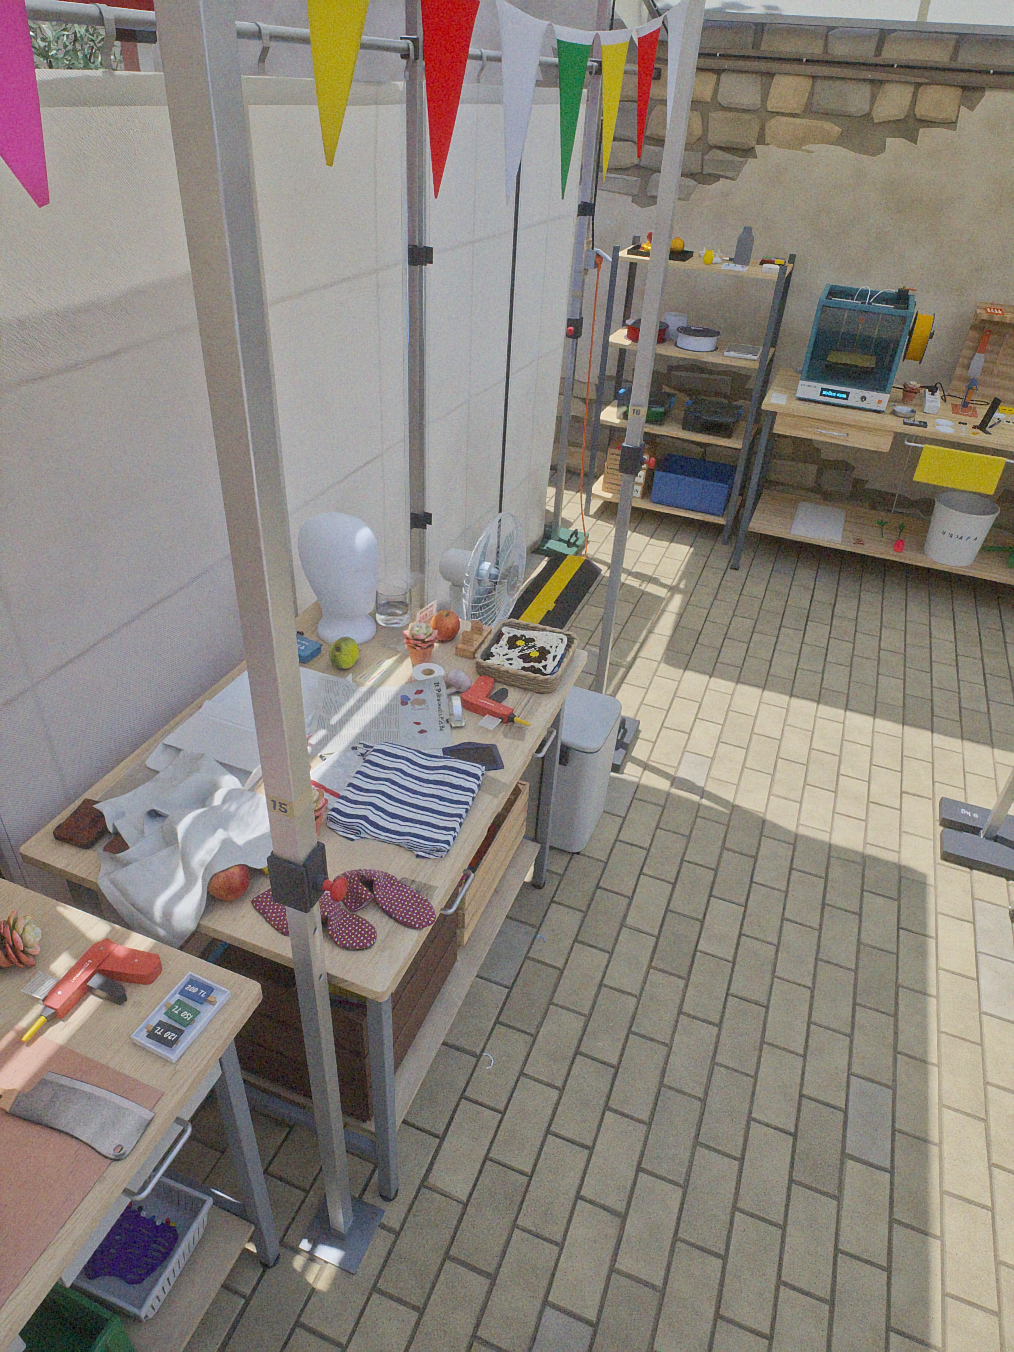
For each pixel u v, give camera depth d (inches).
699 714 122.60
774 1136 73.68
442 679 72.37
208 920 52.60
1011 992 87.02
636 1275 64.47
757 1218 68.40
